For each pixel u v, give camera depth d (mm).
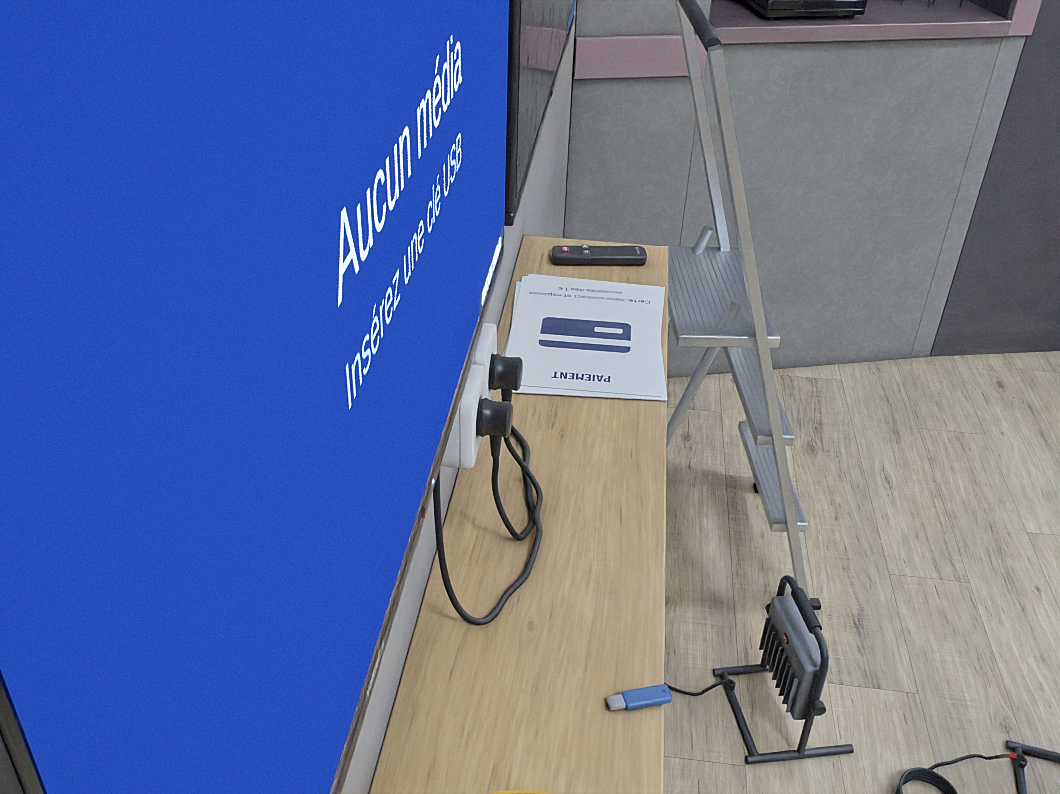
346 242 384
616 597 1032
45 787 202
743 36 2597
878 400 3128
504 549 1083
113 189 207
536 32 1006
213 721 291
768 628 2093
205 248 255
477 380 986
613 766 871
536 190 1879
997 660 2296
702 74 2637
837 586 2467
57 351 192
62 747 208
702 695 2185
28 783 197
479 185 713
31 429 185
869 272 3110
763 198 2894
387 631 538
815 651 1976
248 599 311
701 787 2002
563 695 930
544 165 2004
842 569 2516
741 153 2802
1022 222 3102
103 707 224
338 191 367
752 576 2484
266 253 299
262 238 294
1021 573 2528
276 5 289
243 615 308
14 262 176
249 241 284
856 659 2282
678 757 2056
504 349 1406
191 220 245
